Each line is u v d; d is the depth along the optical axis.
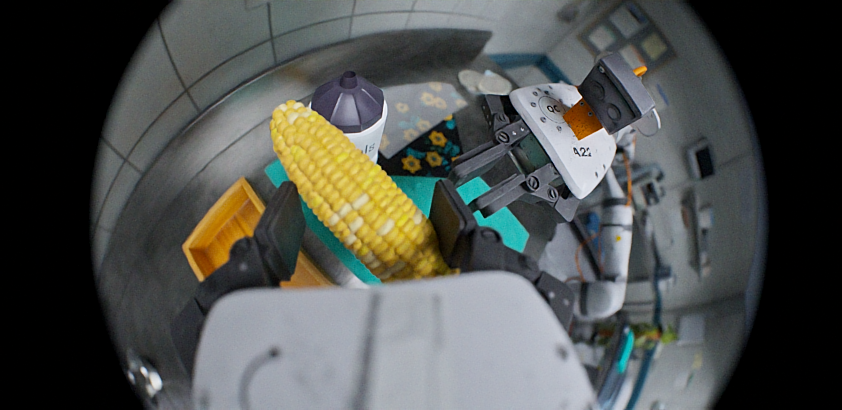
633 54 0.620
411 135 0.369
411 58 0.430
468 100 0.471
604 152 0.123
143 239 0.101
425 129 0.385
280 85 0.235
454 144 0.406
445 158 0.386
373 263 0.097
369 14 0.236
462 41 0.480
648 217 1.294
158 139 0.084
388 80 0.392
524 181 0.120
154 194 0.110
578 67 1.085
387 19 0.272
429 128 0.390
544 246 0.440
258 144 0.258
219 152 0.219
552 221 0.475
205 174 0.205
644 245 1.157
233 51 0.118
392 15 0.268
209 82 0.120
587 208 1.521
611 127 0.090
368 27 0.266
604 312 0.338
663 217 1.143
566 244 1.898
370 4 0.213
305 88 0.288
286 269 0.072
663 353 0.992
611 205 0.378
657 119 0.082
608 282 0.364
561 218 0.129
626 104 0.065
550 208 0.130
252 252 0.051
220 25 0.066
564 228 1.945
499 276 0.055
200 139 0.163
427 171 0.363
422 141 0.376
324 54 0.249
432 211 0.117
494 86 0.468
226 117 0.186
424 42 0.395
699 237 0.685
